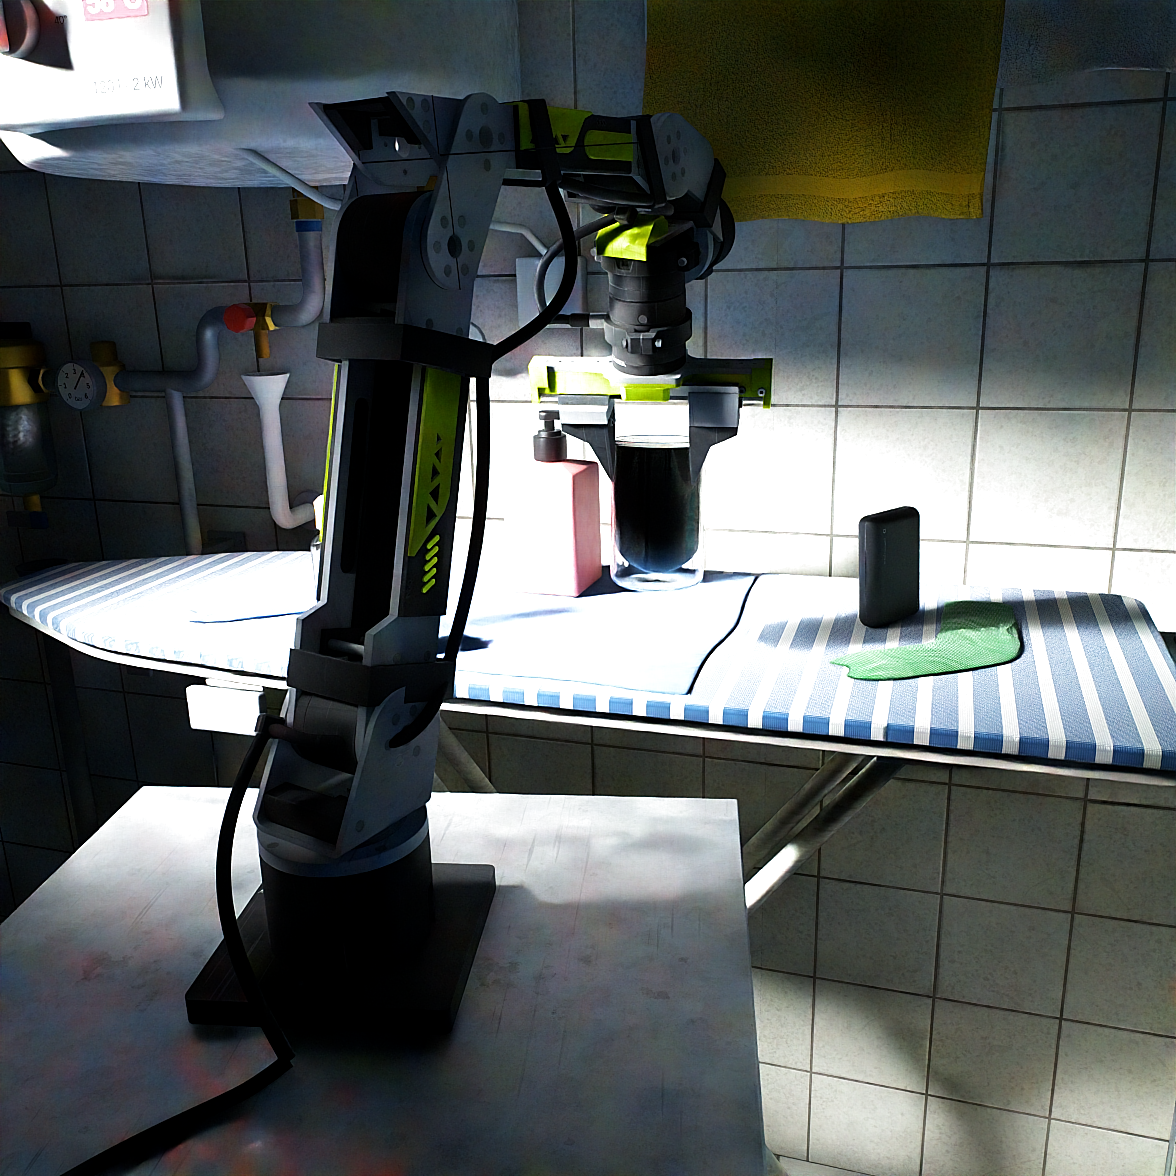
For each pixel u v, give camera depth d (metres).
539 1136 0.504
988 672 0.898
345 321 0.591
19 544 1.684
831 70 0.919
